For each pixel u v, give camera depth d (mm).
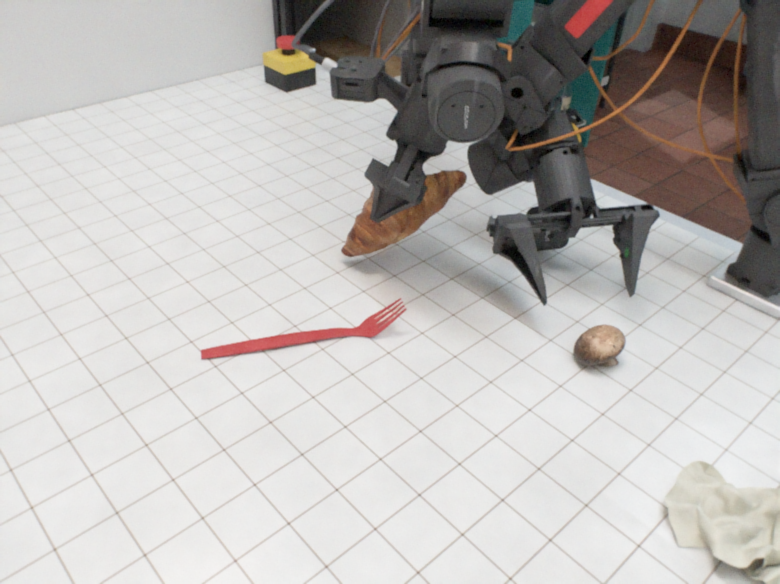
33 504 501
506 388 612
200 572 462
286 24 1245
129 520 493
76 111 1088
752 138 640
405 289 728
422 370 627
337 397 597
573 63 634
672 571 472
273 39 1287
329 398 596
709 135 3105
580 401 601
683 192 2652
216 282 729
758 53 592
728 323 696
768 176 644
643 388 617
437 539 487
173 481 521
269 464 536
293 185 909
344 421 575
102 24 1066
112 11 1067
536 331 677
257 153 984
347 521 497
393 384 612
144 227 814
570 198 663
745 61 3784
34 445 545
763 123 623
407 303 708
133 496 509
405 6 2042
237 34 1232
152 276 734
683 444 565
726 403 604
